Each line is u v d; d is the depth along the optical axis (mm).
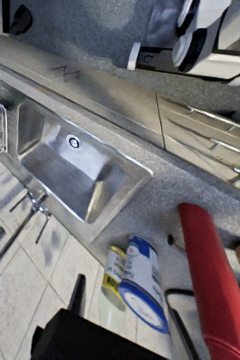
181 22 594
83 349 73
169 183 268
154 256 320
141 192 311
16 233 446
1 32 1605
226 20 221
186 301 337
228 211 227
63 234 558
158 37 767
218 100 829
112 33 1042
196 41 375
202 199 243
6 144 601
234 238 234
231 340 134
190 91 890
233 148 366
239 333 136
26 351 345
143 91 805
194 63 379
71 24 1205
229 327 140
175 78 913
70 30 1228
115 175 438
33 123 617
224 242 245
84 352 71
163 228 308
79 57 1263
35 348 80
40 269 465
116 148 311
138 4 899
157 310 247
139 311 277
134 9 920
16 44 1217
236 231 229
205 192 237
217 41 277
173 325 101
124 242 398
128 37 991
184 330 96
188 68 400
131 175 309
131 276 289
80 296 112
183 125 510
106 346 74
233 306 150
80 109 360
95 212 477
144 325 416
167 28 734
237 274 250
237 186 295
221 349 134
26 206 613
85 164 627
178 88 921
